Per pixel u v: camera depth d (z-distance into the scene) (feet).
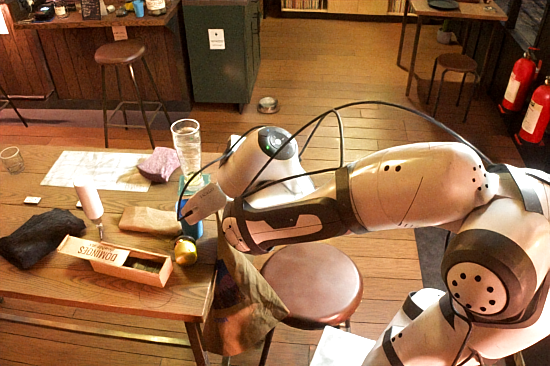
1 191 4.380
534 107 8.185
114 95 11.530
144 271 3.380
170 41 10.361
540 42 8.904
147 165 4.433
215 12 9.743
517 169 1.706
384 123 10.936
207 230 3.900
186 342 5.533
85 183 3.531
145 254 3.545
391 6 15.708
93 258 3.503
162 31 10.217
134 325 6.850
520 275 1.360
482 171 1.656
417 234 8.099
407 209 1.749
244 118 11.276
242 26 9.889
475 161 1.646
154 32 10.254
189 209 2.893
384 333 2.413
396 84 12.437
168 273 3.501
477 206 1.632
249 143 2.465
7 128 11.398
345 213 1.908
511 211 1.511
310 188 2.549
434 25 15.863
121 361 6.374
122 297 3.377
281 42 14.809
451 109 11.379
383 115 11.214
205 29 10.034
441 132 10.589
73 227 3.860
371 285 7.303
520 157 9.765
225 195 2.971
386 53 14.009
